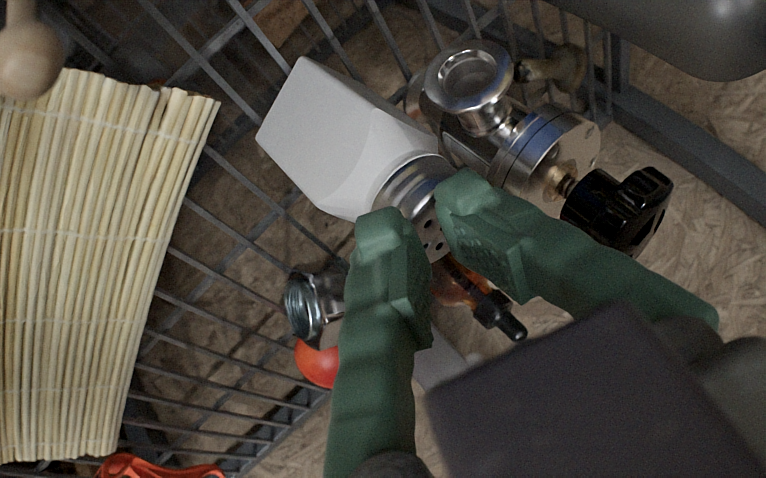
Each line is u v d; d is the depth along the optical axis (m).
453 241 0.162
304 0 0.192
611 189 0.198
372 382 0.115
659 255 0.400
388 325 0.129
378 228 0.151
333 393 0.118
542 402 0.055
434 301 0.463
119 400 0.257
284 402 0.404
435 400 0.062
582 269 0.117
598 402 0.052
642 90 0.466
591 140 0.220
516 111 0.226
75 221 0.178
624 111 0.432
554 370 0.058
